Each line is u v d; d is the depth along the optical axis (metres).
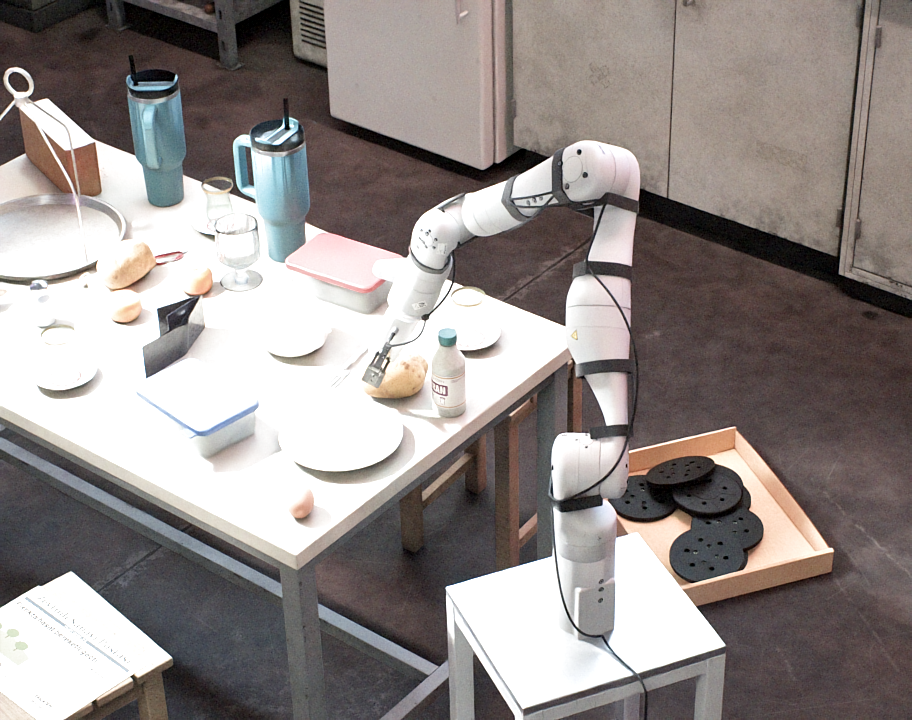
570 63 5.209
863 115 4.695
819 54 4.716
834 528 4.250
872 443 4.491
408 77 5.471
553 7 5.156
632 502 4.310
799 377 4.706
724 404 4.624
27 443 4.559
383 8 5.408
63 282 3.719
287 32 6.306
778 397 4.642
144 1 6.203
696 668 2.997
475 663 3.694
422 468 3.266
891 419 4.563
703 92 4.982
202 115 5.858
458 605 3.081
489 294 5.031
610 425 2.856
